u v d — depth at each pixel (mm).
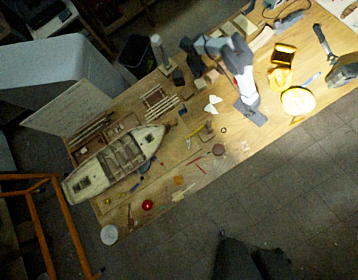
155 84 1082
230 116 992
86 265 1593
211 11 2078
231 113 995
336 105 1626
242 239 1565
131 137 812
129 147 872
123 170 788
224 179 1691
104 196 1027
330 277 1403
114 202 1008
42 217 1986
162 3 2240
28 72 1250
